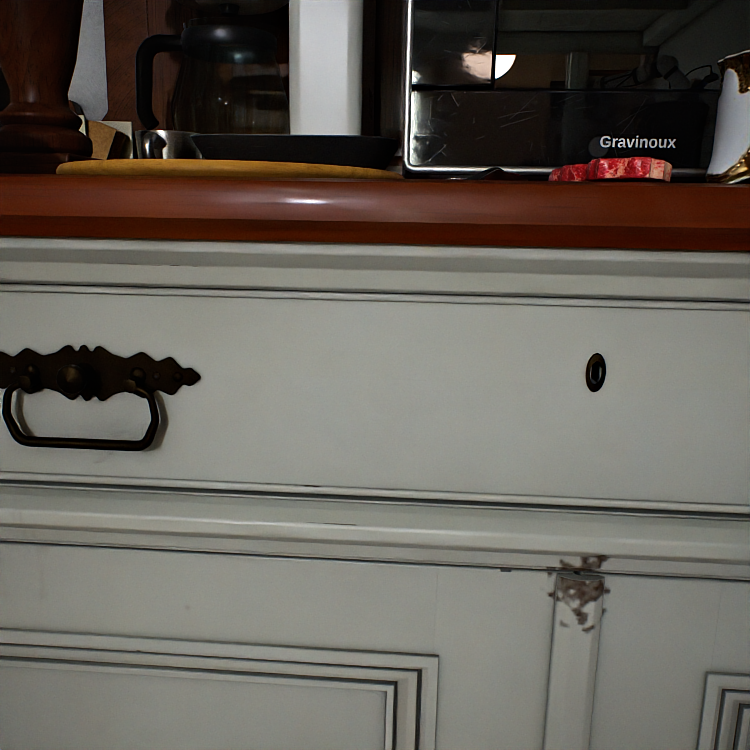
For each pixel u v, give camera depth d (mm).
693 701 415
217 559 420
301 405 396
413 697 429
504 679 422
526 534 381
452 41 514
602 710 421
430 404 390
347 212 339
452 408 390
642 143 518
